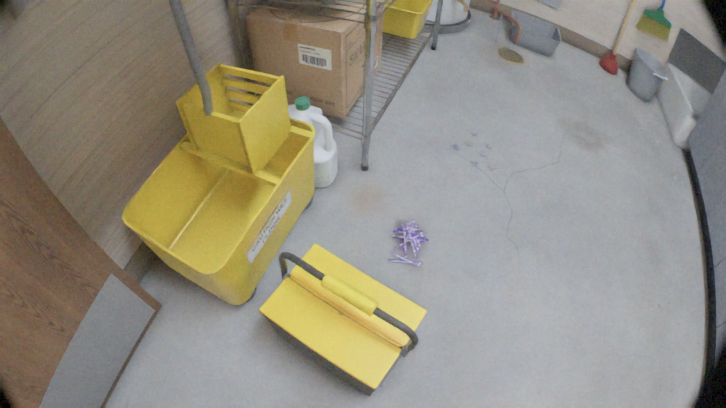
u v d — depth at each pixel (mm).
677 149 1406
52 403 524
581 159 1318
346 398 829
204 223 1038
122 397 770
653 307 913
